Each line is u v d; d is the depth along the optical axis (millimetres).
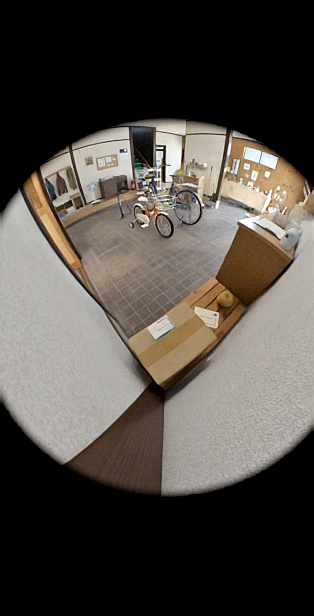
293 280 268
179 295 1255
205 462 59
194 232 1859
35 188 368
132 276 1369
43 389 62
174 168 3333
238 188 2477
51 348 114
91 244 1738
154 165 2583
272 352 159
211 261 1512
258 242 469
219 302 672
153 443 122
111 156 1605
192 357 379
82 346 208
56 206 1811
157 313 1160
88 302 512
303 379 62
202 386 302
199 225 2012
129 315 1146
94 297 691
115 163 1896
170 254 1552
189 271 1412
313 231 230
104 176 2110
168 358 378
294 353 104
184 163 2027
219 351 506
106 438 74
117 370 294
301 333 114
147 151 2102
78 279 523
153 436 143
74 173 1446
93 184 2130
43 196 480
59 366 108
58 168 973
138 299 1228
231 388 180
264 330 260
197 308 695
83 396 109
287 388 75
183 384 478
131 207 2559
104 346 340
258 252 504
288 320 176
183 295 1255
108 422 106
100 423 93
